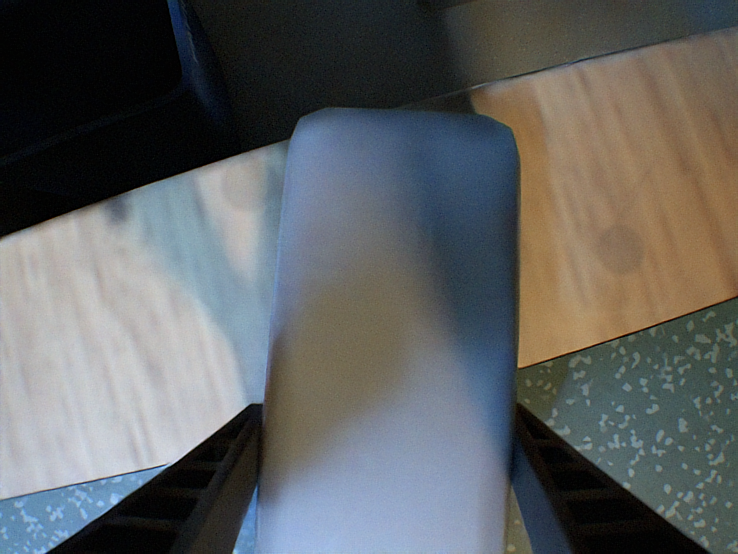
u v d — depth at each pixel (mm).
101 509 136
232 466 90
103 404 139
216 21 940
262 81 926
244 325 138
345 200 105
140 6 746
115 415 138
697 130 135
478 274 101
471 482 94
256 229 140
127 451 137
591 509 77
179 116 638
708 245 132
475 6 914
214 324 138
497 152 106
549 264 135
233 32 936
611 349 132
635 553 68
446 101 140
